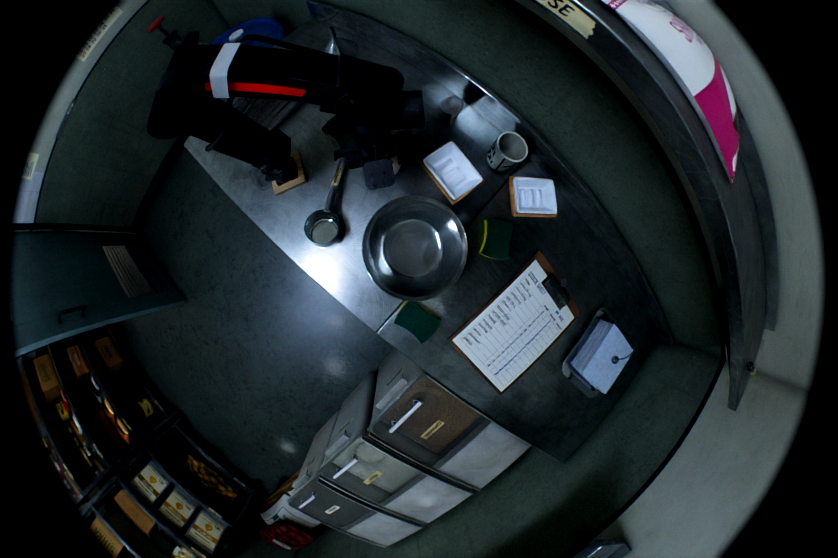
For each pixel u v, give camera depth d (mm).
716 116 66
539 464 781
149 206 1212
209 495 1186
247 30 515
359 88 242
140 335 1292
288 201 542
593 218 563
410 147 442
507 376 622
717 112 62
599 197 508
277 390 1439
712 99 59
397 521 853
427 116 550
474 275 595
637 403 607
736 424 192
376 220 491
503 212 587
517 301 605
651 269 513
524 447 857
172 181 1228
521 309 608
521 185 556
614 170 401
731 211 100
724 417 251
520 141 490
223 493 1158
